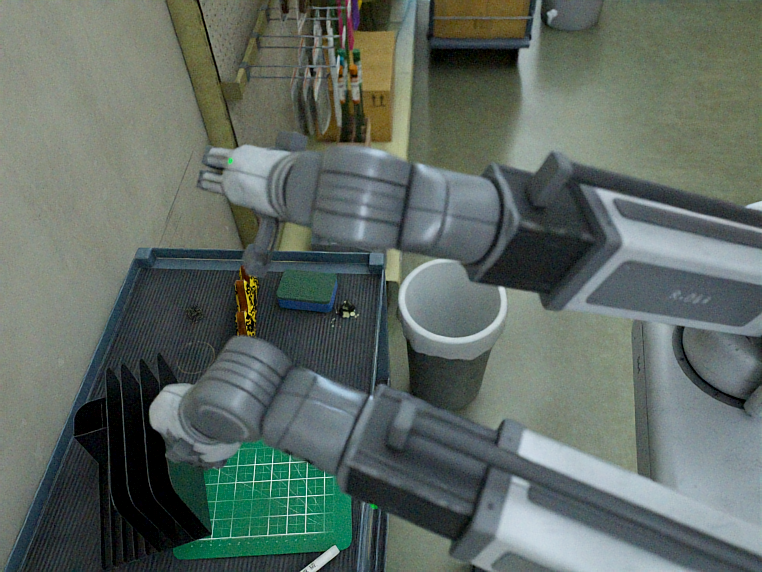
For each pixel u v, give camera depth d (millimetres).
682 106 2816
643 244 475
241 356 479
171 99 1375
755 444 662
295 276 1079
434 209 438
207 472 894
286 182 481
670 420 683
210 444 553
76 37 1000
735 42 3125
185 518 813
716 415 684
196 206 1544
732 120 2740
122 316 1079
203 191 1589
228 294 1101
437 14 2825
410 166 434
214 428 490
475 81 2997
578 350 2031
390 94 2353
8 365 858
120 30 1141
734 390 684
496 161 2628
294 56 2311
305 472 888
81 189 1027
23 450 896
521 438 448
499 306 1657
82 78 1021
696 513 430
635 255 478
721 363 673
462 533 442
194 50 1416
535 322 2107
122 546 818
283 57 2138
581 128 2744
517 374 1984
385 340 1289
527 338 2068
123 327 1064
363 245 422
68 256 995
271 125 2002
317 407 459
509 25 2837
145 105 1250
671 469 649
